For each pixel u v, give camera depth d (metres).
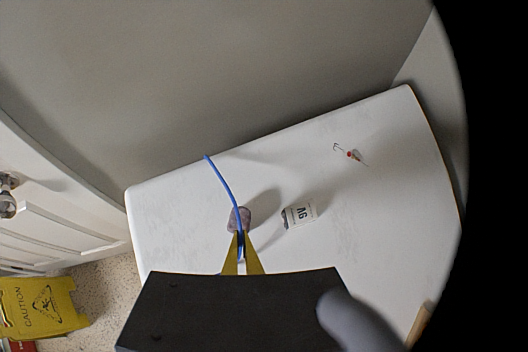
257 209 0.320
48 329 0.738
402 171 0.309
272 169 0.337
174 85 0.315
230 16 0.247
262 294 0.134
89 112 0.296
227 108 0.400
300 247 0.296
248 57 0.313
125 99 0.304
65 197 0.428
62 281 1.026
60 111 0.271
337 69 0.395
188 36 0.255
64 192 0.410
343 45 0.338
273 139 0.353
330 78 0.415
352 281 0.267
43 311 0.778
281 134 0.356
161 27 0.233
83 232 0.709
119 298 1.079
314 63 0.362
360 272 0.269
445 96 0.319
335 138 0.343
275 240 0.303
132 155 0.424
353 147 0.334
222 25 0.255
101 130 0.336
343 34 0.314
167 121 0.377
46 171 0.333
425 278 0.236
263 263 0.295
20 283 0.739
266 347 0.094
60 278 1.032
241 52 0.301
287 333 0.101
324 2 0.253
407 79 0.449
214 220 0.321
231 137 0.490
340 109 0.362
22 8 0.141
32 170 0.315
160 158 0.467
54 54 0.202
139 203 0.339
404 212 0.285
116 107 0.310
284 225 0.302
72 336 1.000
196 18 0.237
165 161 0.484
